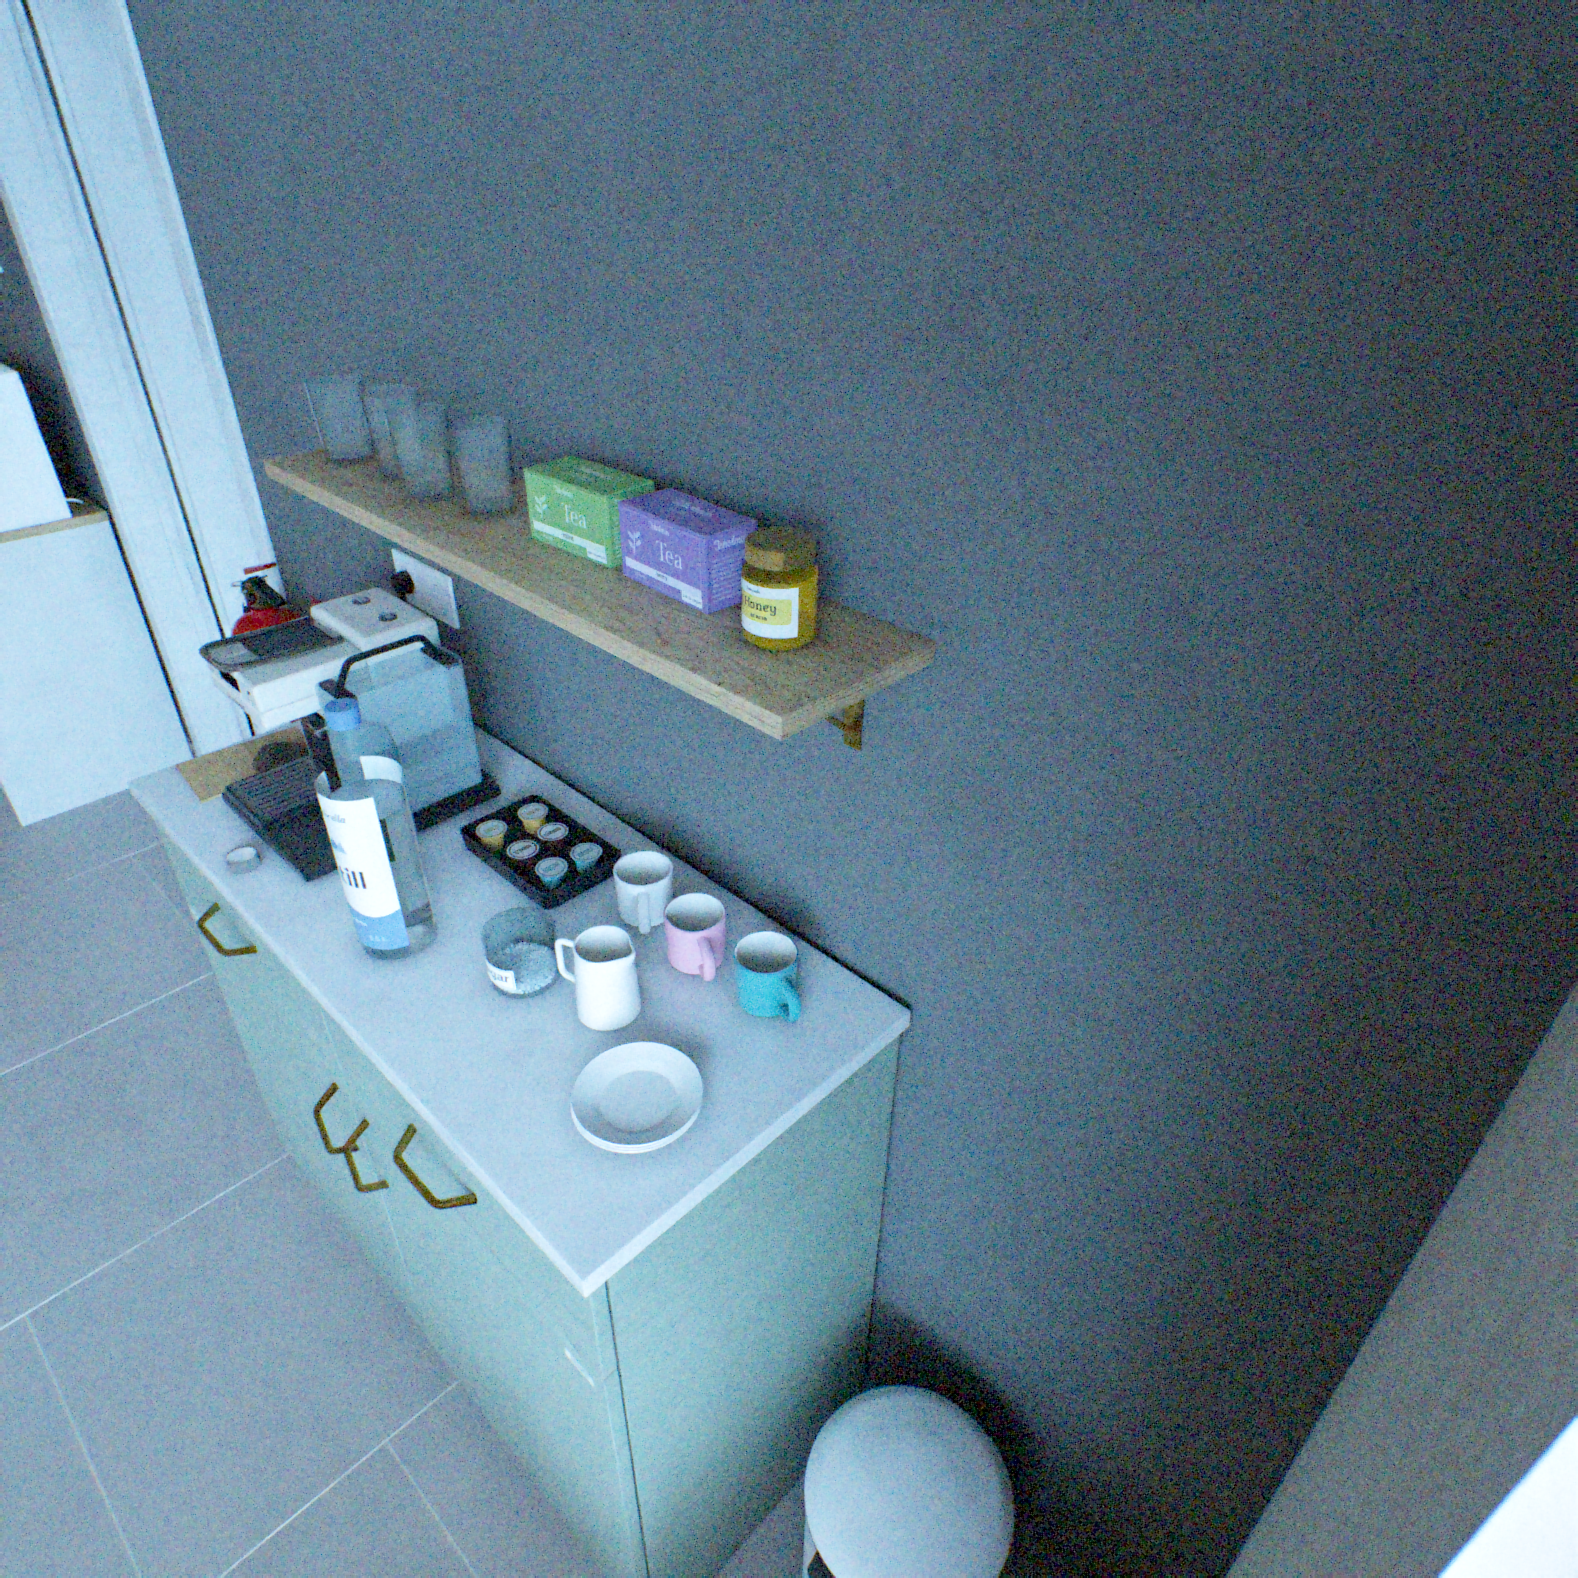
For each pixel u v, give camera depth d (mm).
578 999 1128
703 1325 1130
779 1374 1352
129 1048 2278
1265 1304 981
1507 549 611
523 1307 1134
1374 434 636
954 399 833
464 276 1236
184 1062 2247
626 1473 1142
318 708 1349
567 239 1082
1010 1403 1370
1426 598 651
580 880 1312
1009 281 761
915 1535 1191
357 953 1232
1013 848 979
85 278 2447
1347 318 622
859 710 1046
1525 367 572
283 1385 1692
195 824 1442
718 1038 1129
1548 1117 374
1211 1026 898
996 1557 1192
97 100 2332
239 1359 1726
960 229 772
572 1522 1423
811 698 851
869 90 780
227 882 1338
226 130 1507
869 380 884
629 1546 1231
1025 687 895
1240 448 694
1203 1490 1157
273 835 1386
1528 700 634
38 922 2615
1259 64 603
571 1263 911
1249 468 695
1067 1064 1042
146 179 2450
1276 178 619
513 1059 1101
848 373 896
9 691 2794
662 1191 971
